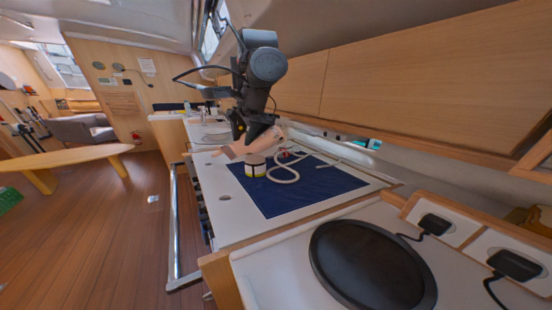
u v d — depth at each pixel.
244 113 0.357
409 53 0.401
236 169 0.621
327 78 0.628
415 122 0.425
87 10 1.308
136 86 2.404
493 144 0.326
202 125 1.328
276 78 0.275
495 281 0.262
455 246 0.299
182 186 1.839
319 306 0.230
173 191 0.552
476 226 0.268
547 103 0.268
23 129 2.282
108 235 1.219
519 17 0.270
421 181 0.542
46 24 1.671
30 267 0.998
